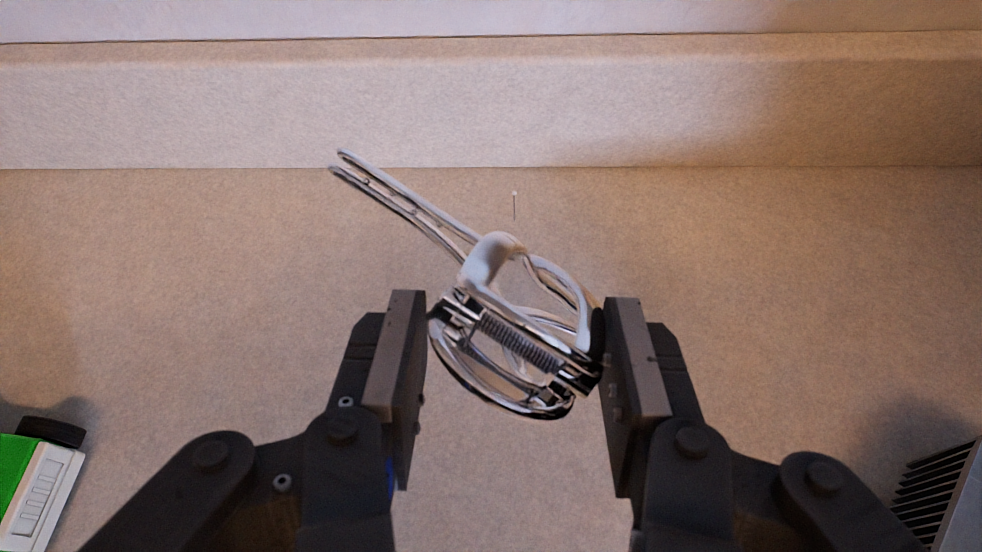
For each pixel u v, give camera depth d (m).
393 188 0.159
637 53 0.320
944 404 0.323
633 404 0.109
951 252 0.361
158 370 0.350
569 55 0.322
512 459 0.320
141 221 0.396
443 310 0.121
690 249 0.370
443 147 0.384
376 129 0.371
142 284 0.376
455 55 0.325
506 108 0.352
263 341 0.355
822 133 0.363
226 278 0.375
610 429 0.128
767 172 0.392
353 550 0.079
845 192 0.383
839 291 0.354
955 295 0.349
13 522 0.286
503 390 0.118
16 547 0.289
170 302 0.369
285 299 0.367
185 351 0.355
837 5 0.309
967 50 0.311
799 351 0.339
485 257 0.128
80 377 0.351
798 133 0.364
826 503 0.092
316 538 0.080
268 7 0.320
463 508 0.310
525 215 0.385
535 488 0.313
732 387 0.332
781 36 0.321
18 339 0.363
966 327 0.341
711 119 0.355
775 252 0.366
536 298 0.360
